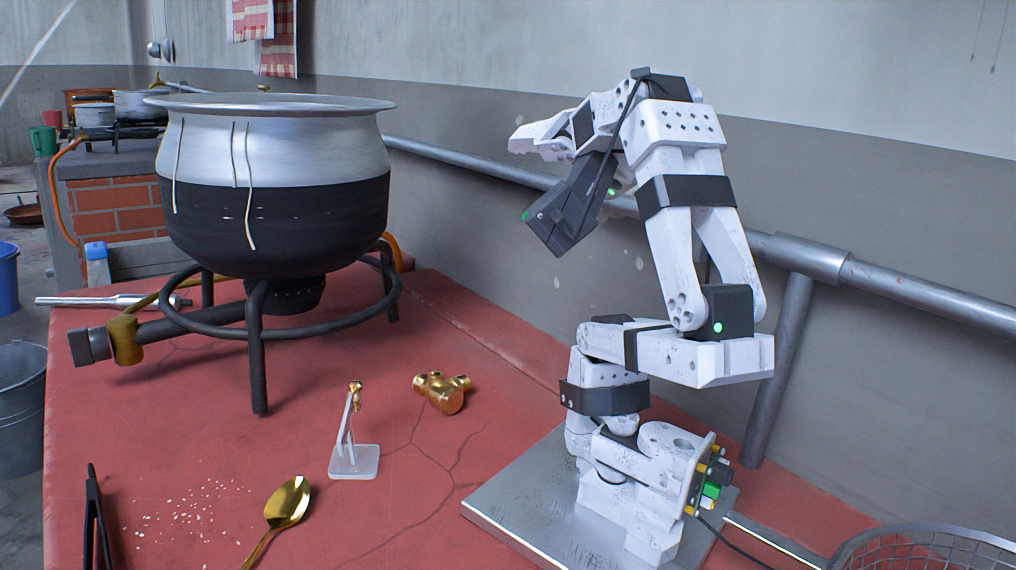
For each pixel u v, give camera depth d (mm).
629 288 597
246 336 472
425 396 554
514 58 682
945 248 358
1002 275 332
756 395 495
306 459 448
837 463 442
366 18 978
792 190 440
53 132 2209
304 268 500
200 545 352
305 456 452
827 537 399
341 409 520
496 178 750
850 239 410
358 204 504
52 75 5167
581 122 362
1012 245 325
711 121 313
